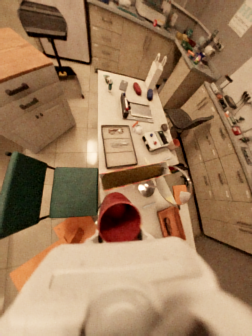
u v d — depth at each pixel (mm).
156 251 103
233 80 1149
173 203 387
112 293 59
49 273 77
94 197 743
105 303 58
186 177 311
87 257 96
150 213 577
